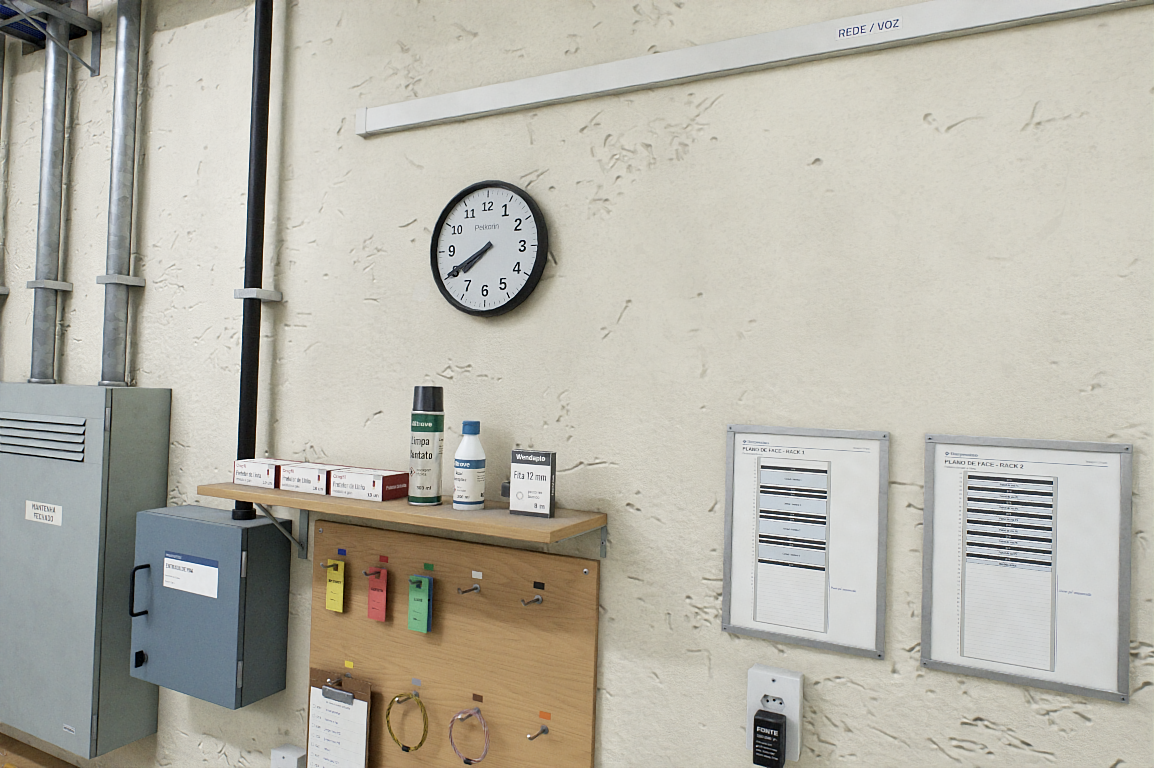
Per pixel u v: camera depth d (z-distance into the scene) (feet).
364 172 4.964
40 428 5.676
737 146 3.810
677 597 3.878
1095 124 3.114
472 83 4.584
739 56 3.753
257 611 4.915
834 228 3.579
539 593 4.193
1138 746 2.982
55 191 6.361
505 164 4.454
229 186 5.574
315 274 5.140
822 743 3.529
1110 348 3.066
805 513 3.578
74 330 6.428
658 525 3.939
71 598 5.453
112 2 6.328
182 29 5.888
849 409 3.522
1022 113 3.237
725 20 3.860
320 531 4.960
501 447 4.402
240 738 5.330
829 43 3.554
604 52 4.175
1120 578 2.999
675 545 3.892
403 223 4.797
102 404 5.357
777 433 3.639
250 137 5.165
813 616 3.546
